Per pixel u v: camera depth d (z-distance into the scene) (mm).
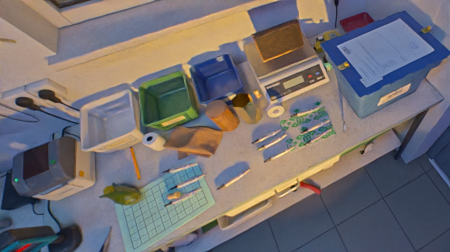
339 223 1561
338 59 803
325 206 1614
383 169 1740
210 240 1302
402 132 1574
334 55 812
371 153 1548
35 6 771
